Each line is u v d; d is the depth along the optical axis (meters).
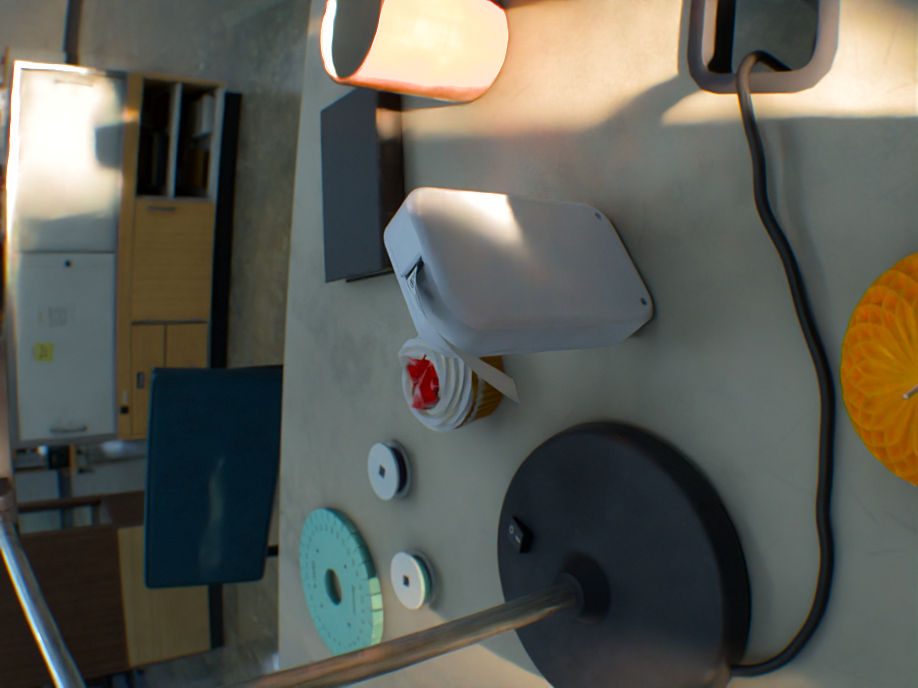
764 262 0.311
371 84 0.426
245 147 2.884
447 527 0.515
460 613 0.505
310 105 0.682
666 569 0.330
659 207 0.358
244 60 2.907
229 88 3.058
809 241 0.292
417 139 0.533
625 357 0.379
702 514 0.320
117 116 2.605
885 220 0.264
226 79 3.094
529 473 0.411
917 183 0.252
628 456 0.352
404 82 0.430
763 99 0.306
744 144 0.316
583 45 0.395
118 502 3.206
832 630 0.281
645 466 0.344
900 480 0.260
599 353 0.394
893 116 0.258
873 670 0.264
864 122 0.268
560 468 0.390
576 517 0.376
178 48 3.803
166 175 2.844
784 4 1.021
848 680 0.273
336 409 0.649
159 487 0.978
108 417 2.788
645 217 0.366
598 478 0.366
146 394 2.867
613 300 0.341
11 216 2.418
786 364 0.303
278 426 1.022
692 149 0.340
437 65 0.425
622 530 0.351
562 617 0.384
